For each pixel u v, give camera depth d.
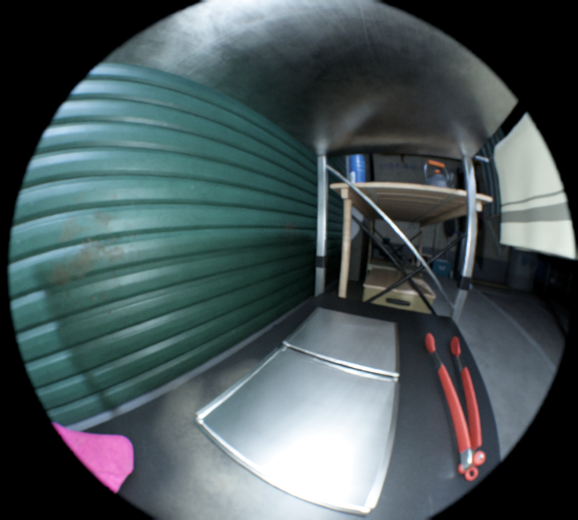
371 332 0.292
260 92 0.174
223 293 0.535
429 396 0.134
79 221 0.142
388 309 0.412
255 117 0.477
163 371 0.344
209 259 0.470
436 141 0.219
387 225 2.595
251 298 0.650
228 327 0.563
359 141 0.331
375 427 0.109
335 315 0.369
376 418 0.120
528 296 0.715
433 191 0.365
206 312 0.478
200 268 0.445
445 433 0.072
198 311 0.454
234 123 0.416
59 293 0.109
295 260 0.896
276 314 0.812
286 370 0.208
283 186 0.712
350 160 0.574
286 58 0.099
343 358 0.229
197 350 0.460
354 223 1.642
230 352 0.575
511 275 1.148
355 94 0.164
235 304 0.582
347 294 1.370
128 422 0.076
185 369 0.411
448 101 0.090
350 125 0.267
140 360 0.287
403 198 0.537
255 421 0.126
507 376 0.200
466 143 0.164
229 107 0.375
